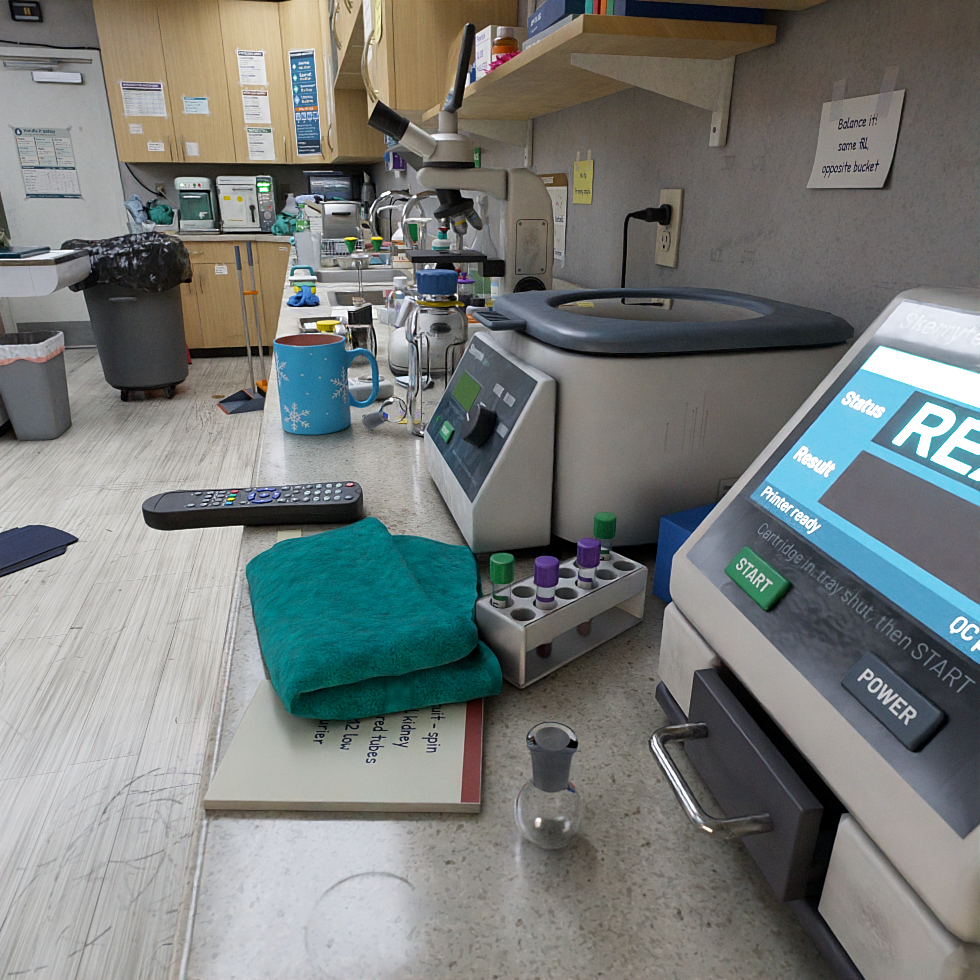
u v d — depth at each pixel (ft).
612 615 1.866
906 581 0.968
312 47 16.988
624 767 1.393
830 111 2.580
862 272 2.509
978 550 0.912
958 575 0.915
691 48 2.895
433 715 1.493
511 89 4.082
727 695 1.178
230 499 2.395
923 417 1.086
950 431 1.035
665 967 1.034
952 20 2.089
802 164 2.762
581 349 1.937
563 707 1.554
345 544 2.022
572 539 2.134
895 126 2.310
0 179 18.228
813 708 0.985
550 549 2.215
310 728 1.455
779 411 2.073
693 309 2.290
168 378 14.947
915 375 1.140
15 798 5.230
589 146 4.756
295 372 3.171
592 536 2.114
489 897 1.135
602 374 1.934
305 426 3.259
